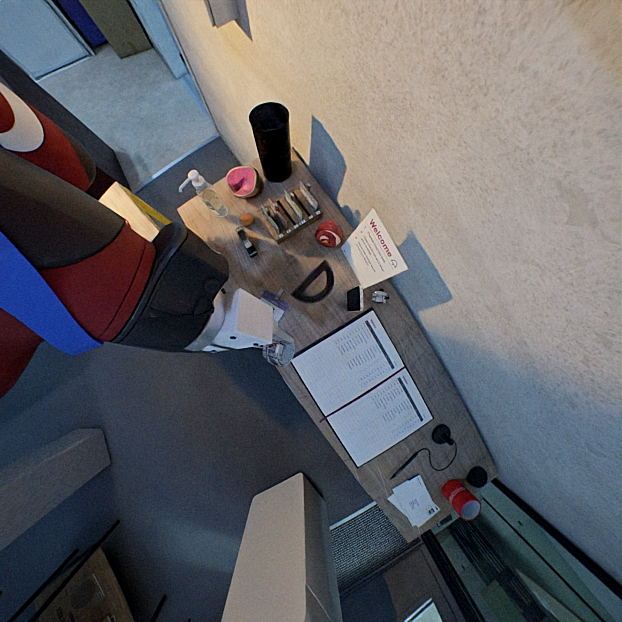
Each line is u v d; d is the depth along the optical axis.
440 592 1.153
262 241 0.584
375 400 0.559
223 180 0.592
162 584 1.354
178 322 0.132
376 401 0.559
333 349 0.562
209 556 1.375
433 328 0.536
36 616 1.015
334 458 1.446
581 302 0.180
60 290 0.074
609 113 0.118
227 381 1.462
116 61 1.590
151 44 1.606
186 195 1.525
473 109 0.171
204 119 1.565
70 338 0.086
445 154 0.235
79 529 1.364
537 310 0.234
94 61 1.586
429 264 0.407
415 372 0.574
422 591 1.193
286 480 1.410
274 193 0.592
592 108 0.121
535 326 0.248
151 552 1.366
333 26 0.229
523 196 0.181
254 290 0.577
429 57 0.172
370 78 0.244
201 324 0.148
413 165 0.293
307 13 0.246
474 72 0.152
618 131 0.119
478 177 0.215
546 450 0.337
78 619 1.194
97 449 1.307
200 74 0.905
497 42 0.135
